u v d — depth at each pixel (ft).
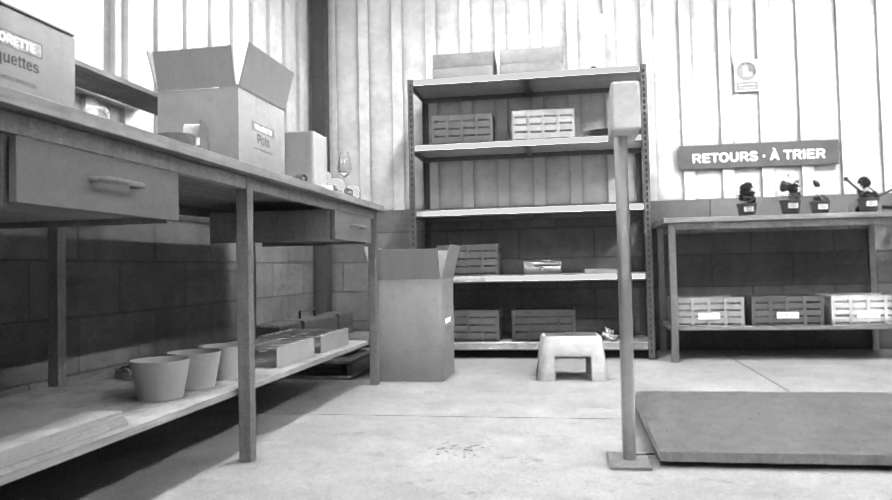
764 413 8.205
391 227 16.987
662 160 16.011
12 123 4.185
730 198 15.663
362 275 17.078
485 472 6.623
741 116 15.740
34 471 4.455
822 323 13.583
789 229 15.184
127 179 5.201
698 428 7.544
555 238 16.306
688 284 15.766
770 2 15.700
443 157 16.795
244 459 7.145
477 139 15.308
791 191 14.066
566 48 16.459
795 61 15.574
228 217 10.054
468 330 15.203
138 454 7.513
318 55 17.055
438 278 12.071
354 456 7.290
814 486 5.960
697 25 15.961
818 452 6.468
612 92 6.655
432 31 16.953
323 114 16.989
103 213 4.996
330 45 17.390
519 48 16.650
